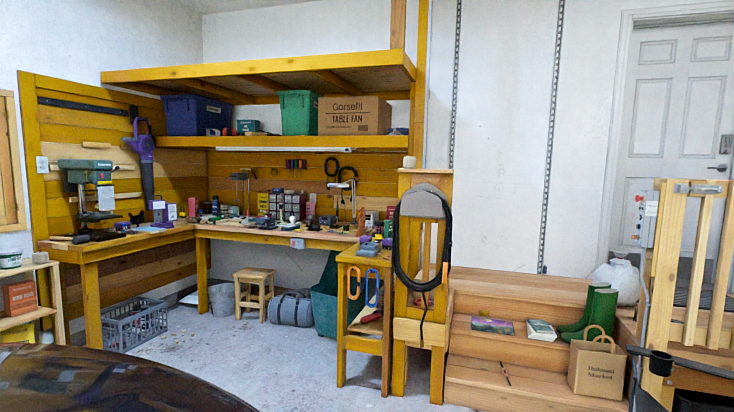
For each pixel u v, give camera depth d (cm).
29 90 247.0
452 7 318.3
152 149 326.4
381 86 319.2
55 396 85.2
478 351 250.1
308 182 376.9
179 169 375.4
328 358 282.7
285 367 269.0
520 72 308.1
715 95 283.3
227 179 406.4
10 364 100.9
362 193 360.6
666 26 287.4
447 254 206.6
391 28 222.9
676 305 251.1
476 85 319.6
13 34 239.4
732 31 275.7
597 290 232.0
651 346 189.3
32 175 251.5
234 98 351.4
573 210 307.8
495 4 308.0
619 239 314.5
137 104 324.5
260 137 308.6
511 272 324.4
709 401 216.0
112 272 312.4
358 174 359.7
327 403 229.5
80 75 280.4
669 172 297.5
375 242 253.4
